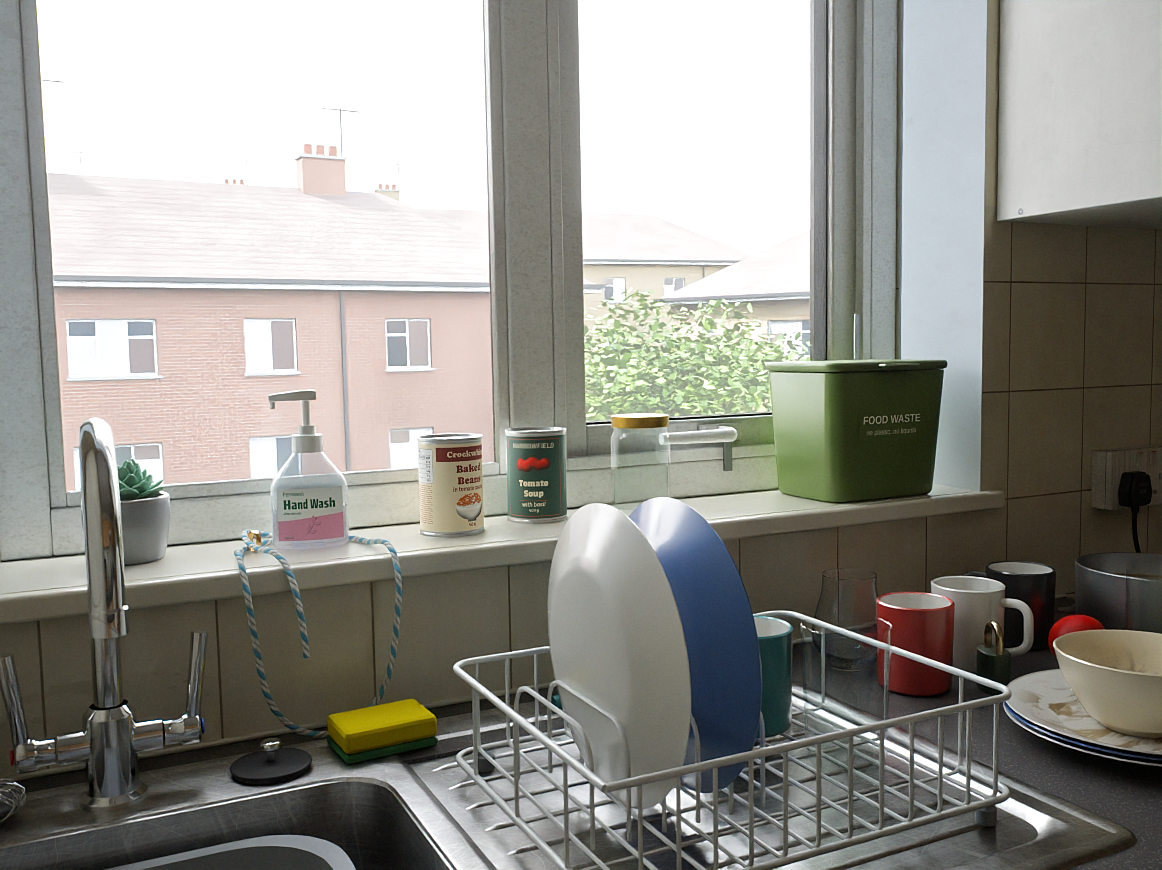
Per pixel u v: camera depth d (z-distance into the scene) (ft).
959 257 4.801
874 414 4.456
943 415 4.940
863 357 5.106
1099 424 5.097
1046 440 4.939
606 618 2.582
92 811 2.838
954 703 3.590
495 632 3.745
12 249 3.466
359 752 3.157
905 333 5.134
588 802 2.870
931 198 4.935
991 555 4.829
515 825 2.759
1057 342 4.928
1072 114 4.313
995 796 2.705
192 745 3.288
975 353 4.747
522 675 3.804
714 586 2.569
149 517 3.412
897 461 4.553
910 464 4.589
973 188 4.706
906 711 3.521
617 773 2.649
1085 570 4.280
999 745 3.211
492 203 4.229
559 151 4.317
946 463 4.939
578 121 4.417
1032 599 4.138
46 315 3.538
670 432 4.722
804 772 3.067
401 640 3.591
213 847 2.819
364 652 3.536
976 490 4.775
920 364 4.531
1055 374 4.937
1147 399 5.243
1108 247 5.040
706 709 2.590
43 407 3.545
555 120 4.300
